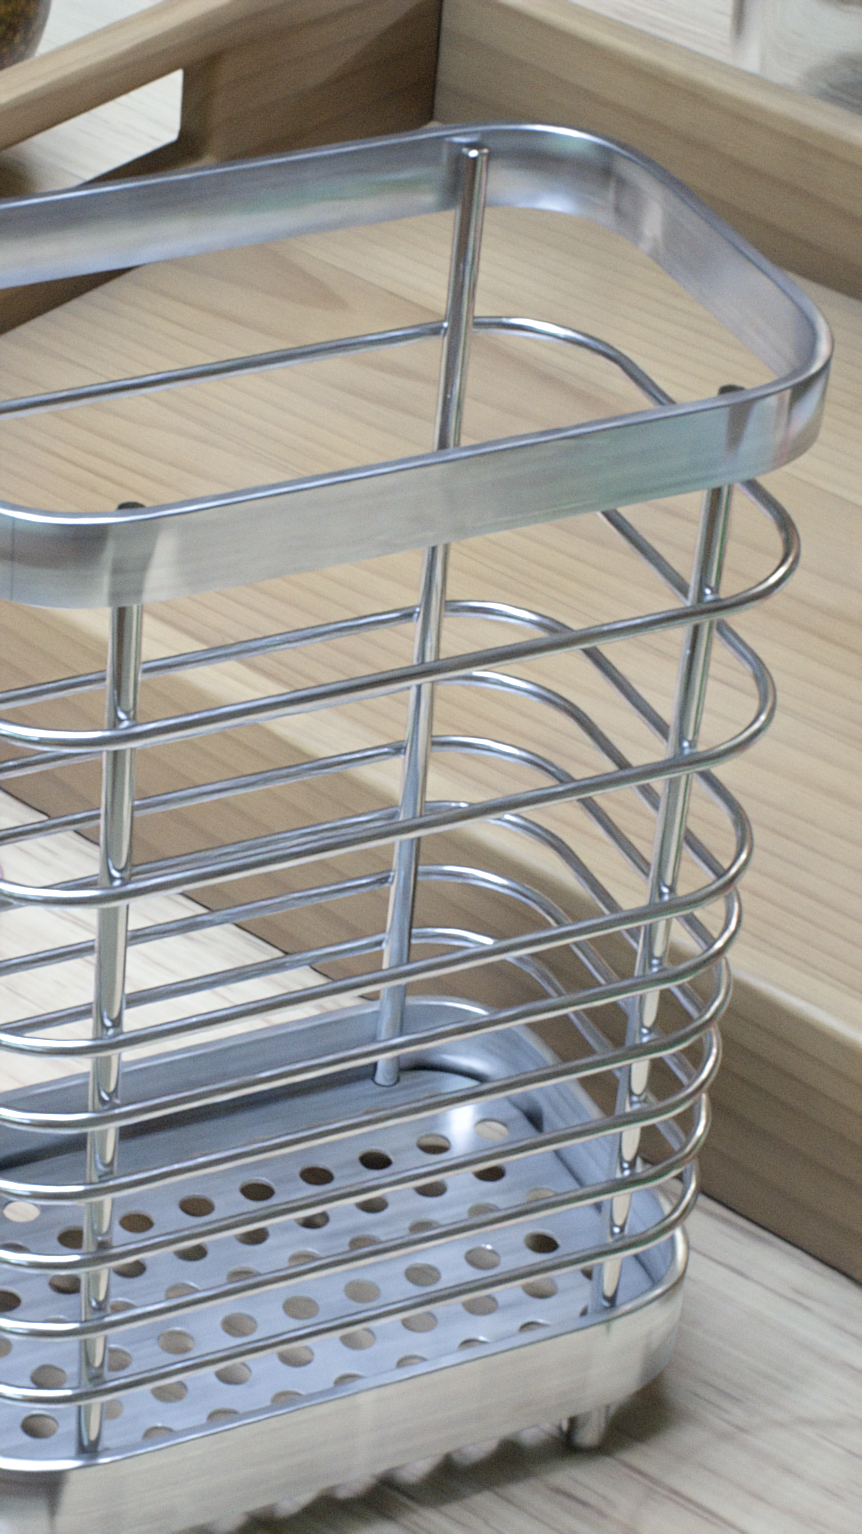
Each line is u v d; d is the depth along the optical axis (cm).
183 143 87.5
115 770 49.3
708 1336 62.6
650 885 54.5
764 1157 63.8
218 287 86.7
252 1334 59.8
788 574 52.3
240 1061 63.5
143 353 84.3
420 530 48.7
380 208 55.4
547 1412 59.1
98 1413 55.6
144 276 86.9
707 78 87.7
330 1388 57.2
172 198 53.9
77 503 79.5
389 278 87.3
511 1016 54.2
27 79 82.3
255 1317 60.1
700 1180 59.1
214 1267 60.9
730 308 53.4
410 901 62.4
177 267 87.3
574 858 61.1
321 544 48.2
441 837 65.8
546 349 85.1
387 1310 56.5
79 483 80.1
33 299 85.0
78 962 69.3
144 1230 63.9
